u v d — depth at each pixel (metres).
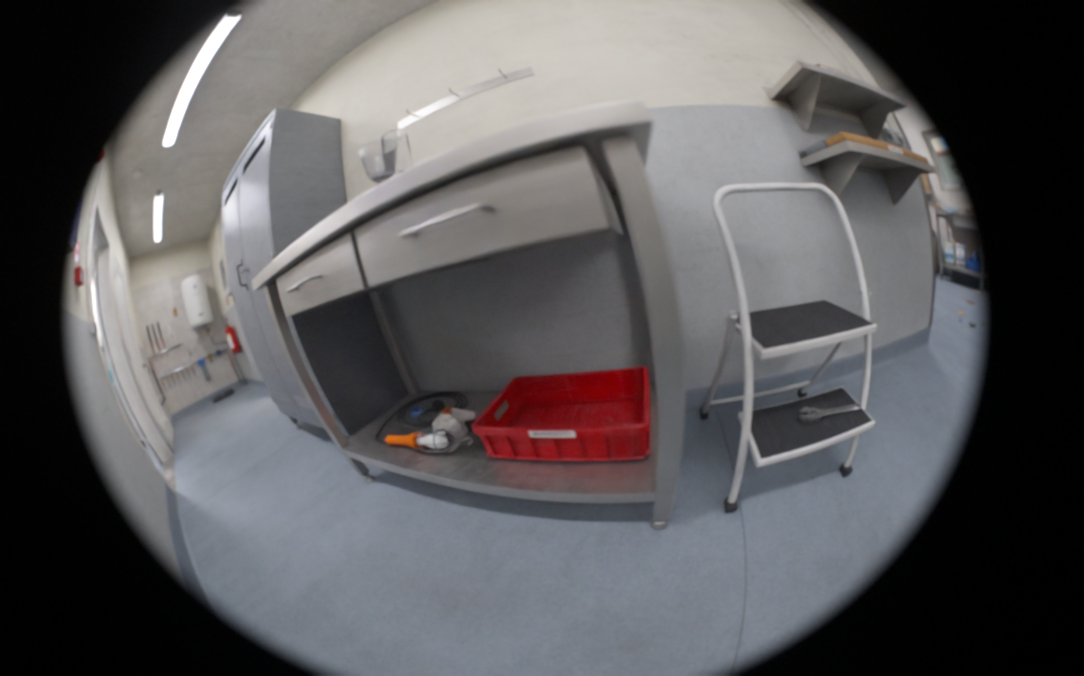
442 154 0.331
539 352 1.044
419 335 1.200
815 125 0.404
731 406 0.853
